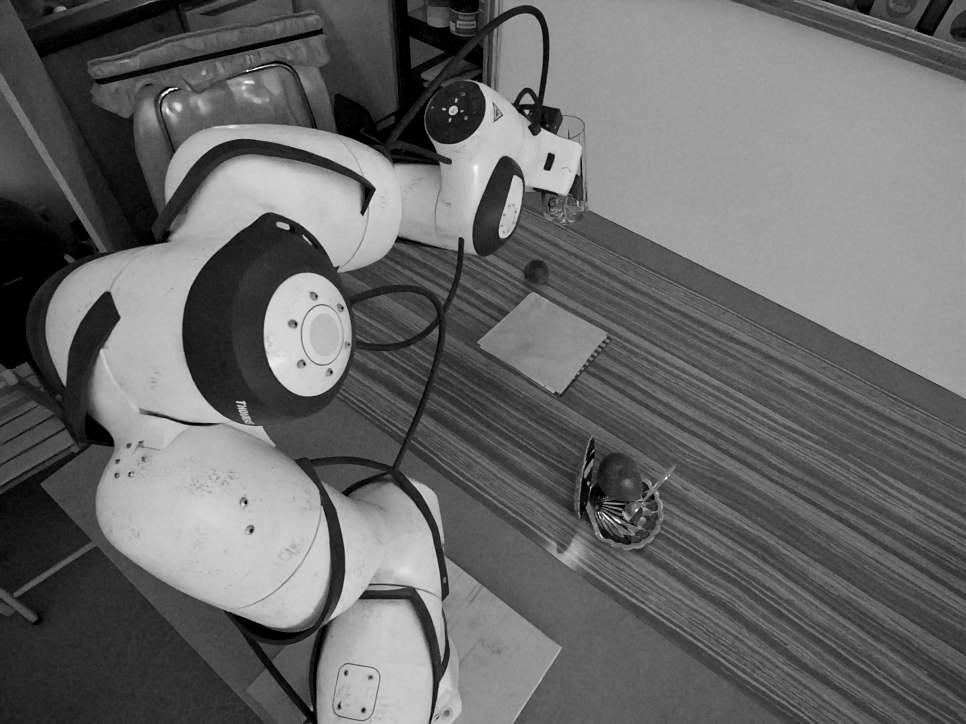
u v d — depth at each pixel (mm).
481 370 1176
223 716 1549
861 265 1166
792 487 1056
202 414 327
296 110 1853
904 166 1010
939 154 966
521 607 910
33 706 1533
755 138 1137
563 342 1226
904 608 935
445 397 1133
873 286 1177
